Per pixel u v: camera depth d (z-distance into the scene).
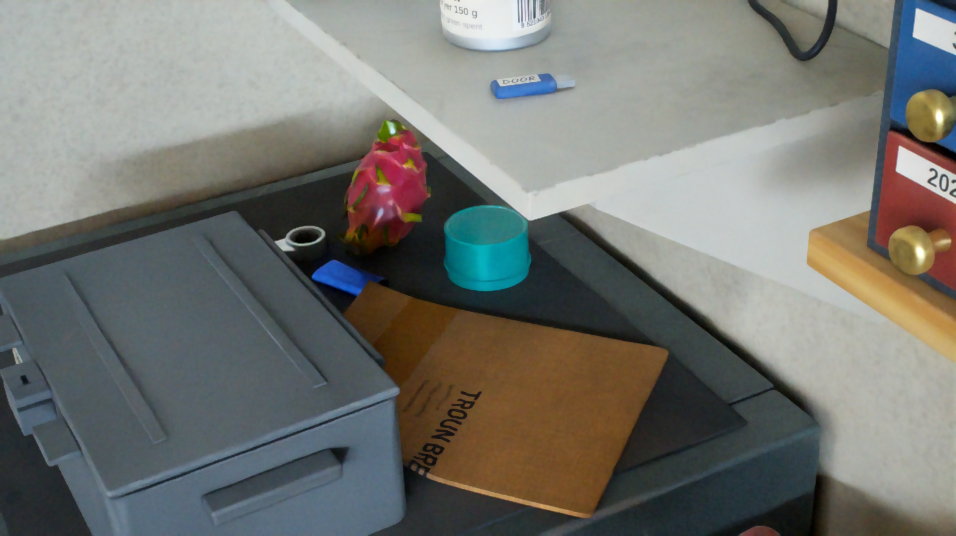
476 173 0.794
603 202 0.783
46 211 1.393
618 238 1.290
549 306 1.192
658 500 0.984
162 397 0.901
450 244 1.214
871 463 1.032
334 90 1.488
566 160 0.770
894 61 0.619
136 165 1.417
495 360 1.117
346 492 0.916
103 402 0.900
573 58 0.899
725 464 1.005
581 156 0.774
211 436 0.863
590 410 1.053
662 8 0.972
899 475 1.006
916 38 0.597
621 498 0.974
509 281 1.219
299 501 0.898
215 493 0.855
